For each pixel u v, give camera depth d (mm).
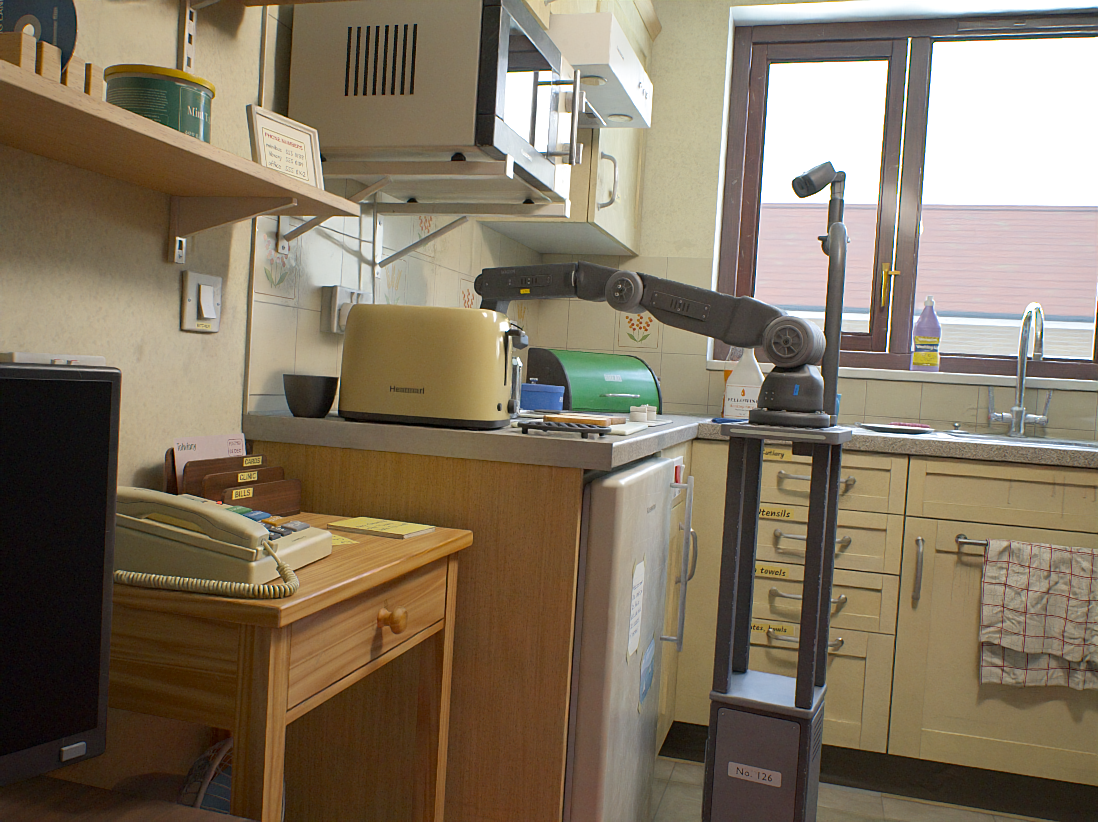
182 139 1046
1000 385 2734
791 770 1569
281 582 1015
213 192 1313
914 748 2272
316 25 1550
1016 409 2641
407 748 1502
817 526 1552
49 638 807
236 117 1498
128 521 987
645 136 2983
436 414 1512
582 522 1454
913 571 2265
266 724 936
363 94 1529
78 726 836
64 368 804
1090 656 2125
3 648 775
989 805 2288
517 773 1453
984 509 2220
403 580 1232
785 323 1608
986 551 2193
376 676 1515
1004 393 2741
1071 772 2180
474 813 1474
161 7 1316
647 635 1737
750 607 1740
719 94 2953
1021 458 2183
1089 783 2170
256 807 941
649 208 3019
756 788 1593
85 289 1218
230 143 1488
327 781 1542
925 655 2261
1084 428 2686
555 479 1428
